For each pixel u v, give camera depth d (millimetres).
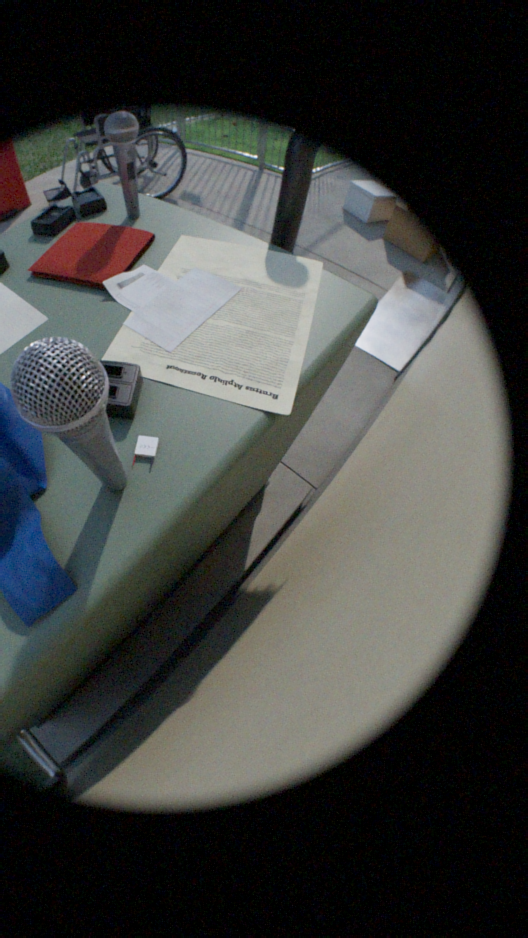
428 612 146
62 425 149
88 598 248
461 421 292
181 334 357
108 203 519
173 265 417
